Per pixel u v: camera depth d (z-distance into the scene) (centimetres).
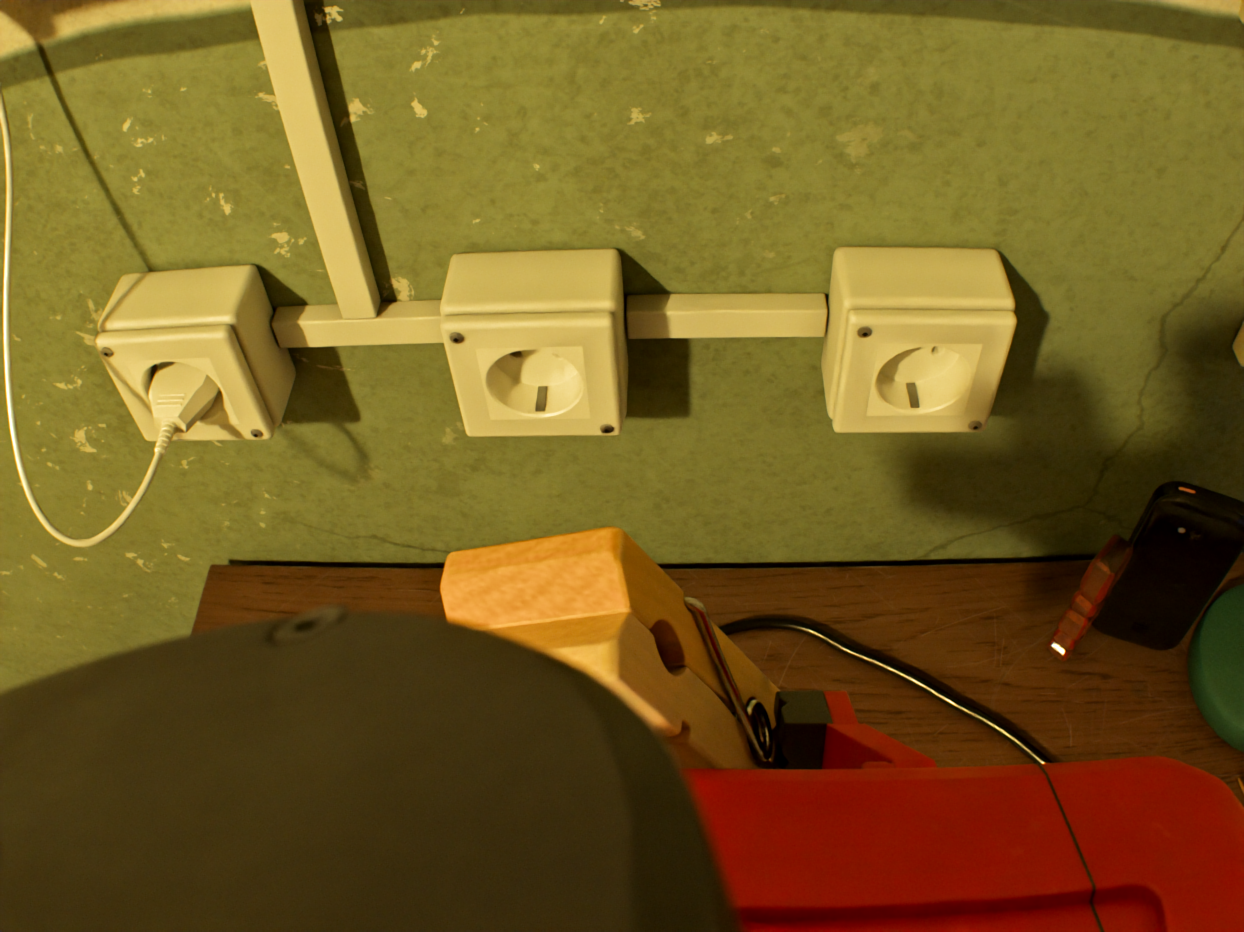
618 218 42.3
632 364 48.8
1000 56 35.4
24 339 48.1
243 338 42.9
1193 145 37.4
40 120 37.9
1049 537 58.6
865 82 36.8
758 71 36.7
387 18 35.2
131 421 52.9
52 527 38.7
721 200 41.4
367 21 35.3
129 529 61.0
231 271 43.8
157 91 37.3
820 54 36.0
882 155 39.3
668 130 38.9
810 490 55.7
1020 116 37.4
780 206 41.5
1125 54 34.7
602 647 15.3
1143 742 50.6
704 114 38.3
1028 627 55.8
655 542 59.8
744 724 19.8
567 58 36.6
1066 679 53.5
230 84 37.2
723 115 38.3
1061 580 57.6
